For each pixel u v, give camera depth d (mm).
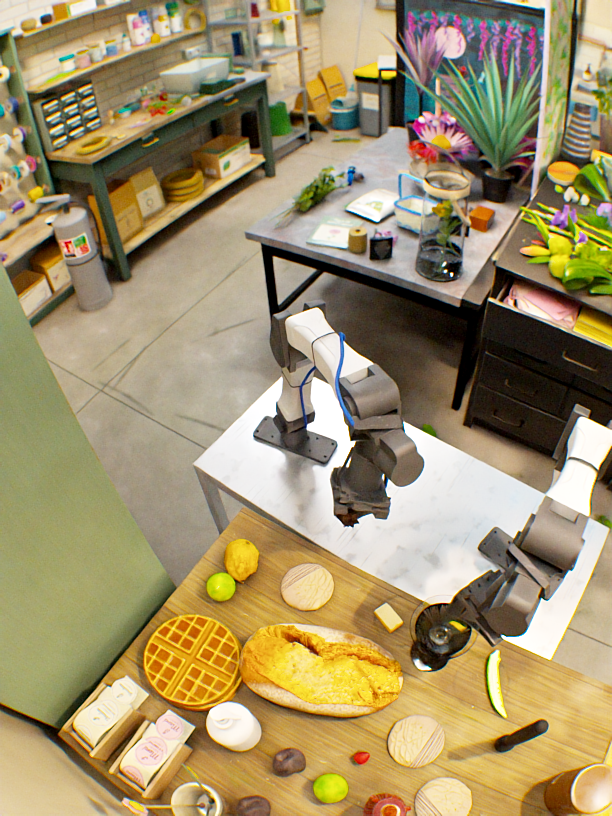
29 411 603
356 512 956
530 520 637
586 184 2063
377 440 795
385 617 951
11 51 2136
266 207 3717
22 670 738
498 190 2351
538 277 1623
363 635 946
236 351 2762
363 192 2503
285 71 4393
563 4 1737
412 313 2877
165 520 2160
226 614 986
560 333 1589
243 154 3796
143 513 2185
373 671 814
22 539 662
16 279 3020
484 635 733
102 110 3067
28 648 737
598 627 1730
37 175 2825
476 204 2405
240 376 2648
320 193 2399
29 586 701
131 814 774
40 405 615
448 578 1092
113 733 774
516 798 714
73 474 711
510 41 2303
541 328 1621
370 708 787
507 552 674
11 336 539
